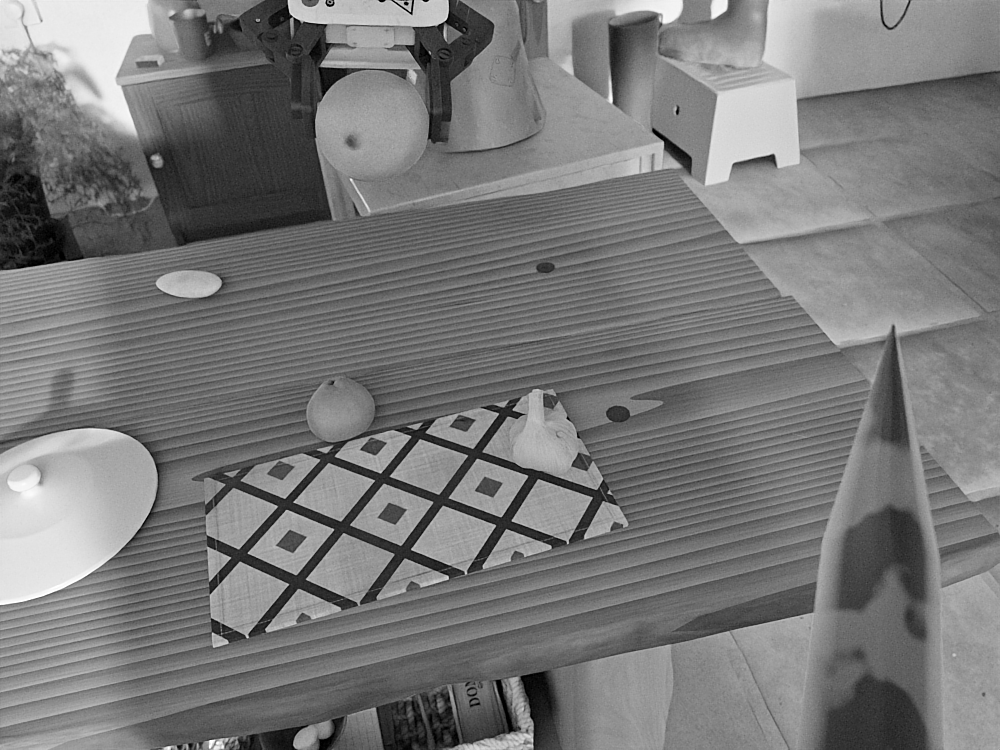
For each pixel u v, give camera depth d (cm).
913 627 26.2
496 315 86.5
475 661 56.3
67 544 63.5
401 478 68.8
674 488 66.6
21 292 95.8
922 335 164.5
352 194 125.3
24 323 90.8
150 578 62.8
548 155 123.2
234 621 58.9
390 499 67.0
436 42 50.7
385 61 54.5
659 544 62.5
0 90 179.4
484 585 60.6
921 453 67.9
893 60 256.9
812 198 209.2
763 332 81.5
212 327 87.9
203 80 182.7
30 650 58.4
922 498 25.6
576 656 58.2
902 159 222.9
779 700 108.1
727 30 211.9
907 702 26.5
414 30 51.2
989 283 176.7
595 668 82.6
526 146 126.0
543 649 56.8
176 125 188.3
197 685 55.6
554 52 231.9
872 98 255.7
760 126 214.4
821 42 247.7
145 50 191.9
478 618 58.4
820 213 203.2
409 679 56.0
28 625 60.0
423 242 98.8
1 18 195.7
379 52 53.6
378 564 62.1
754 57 213.9
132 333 88.0
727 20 210.7
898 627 26.8
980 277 178.6
